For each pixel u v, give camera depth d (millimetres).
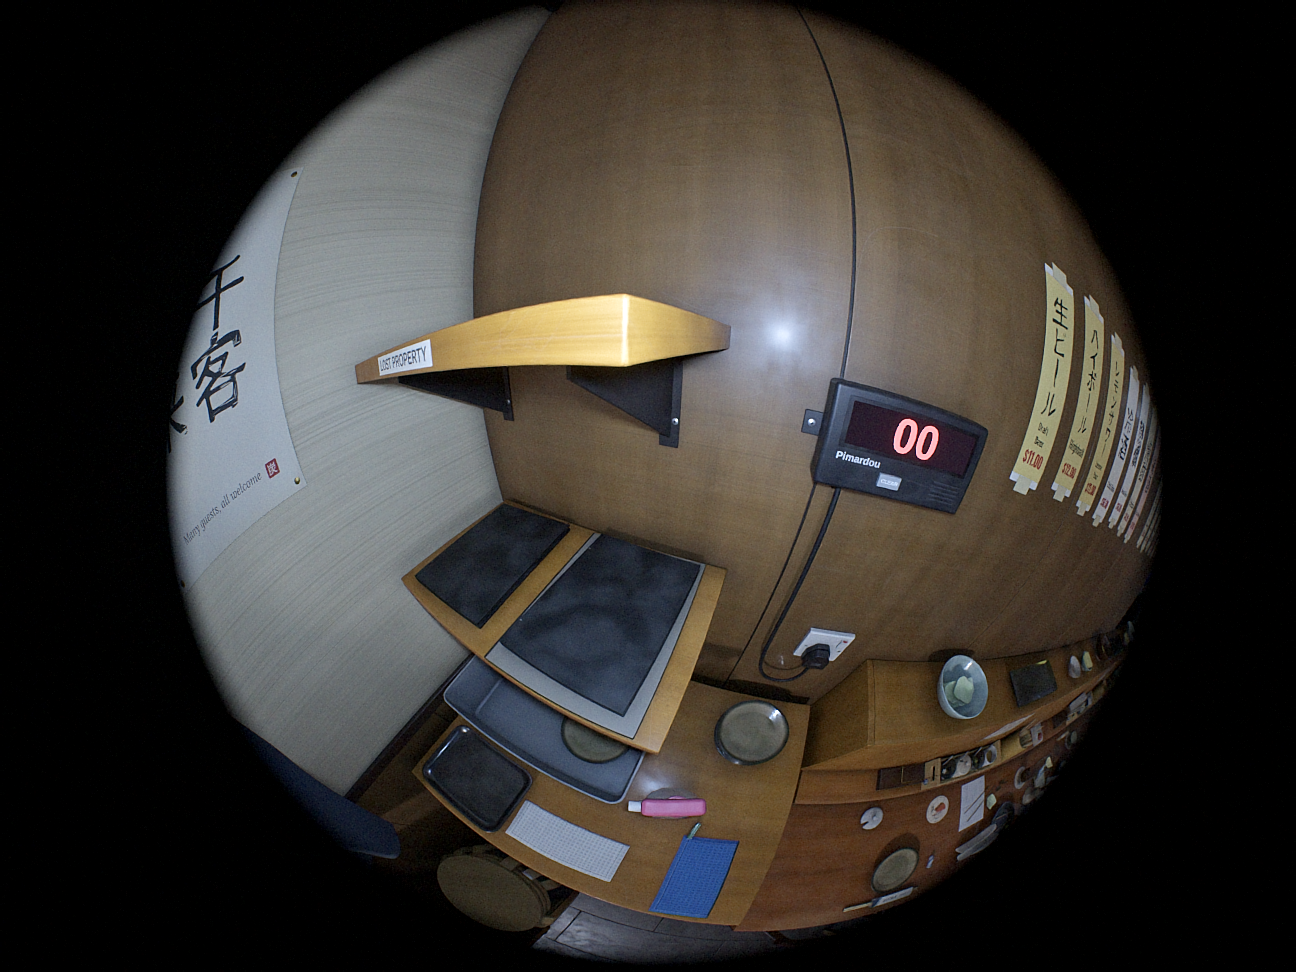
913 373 207
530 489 487
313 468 173
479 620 272
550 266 289
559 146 191
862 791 263
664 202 214
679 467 356
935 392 202
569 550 418
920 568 284
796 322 235
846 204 153
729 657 510
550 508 487
